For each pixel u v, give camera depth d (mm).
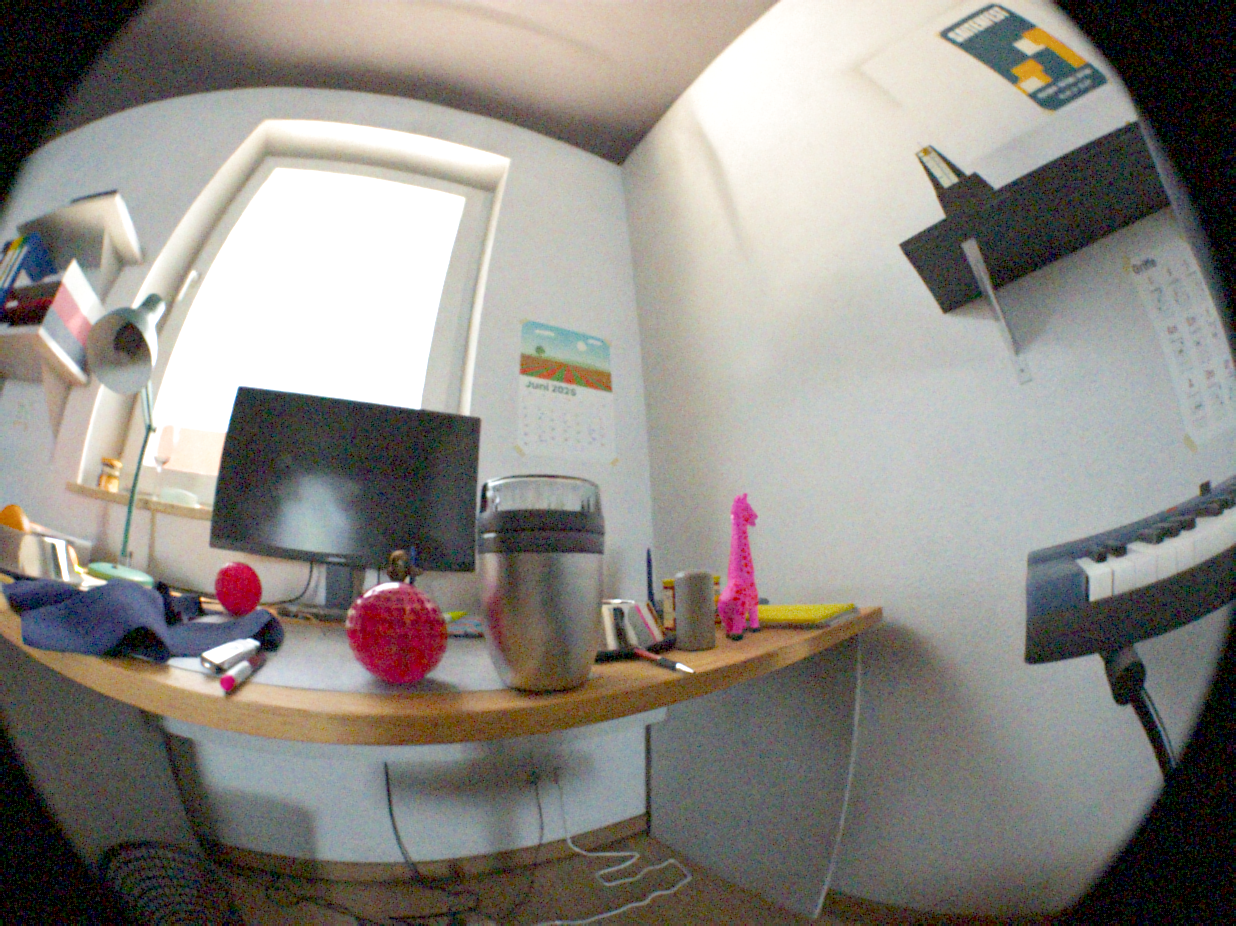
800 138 738
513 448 1023
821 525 702
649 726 1003
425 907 450
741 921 417
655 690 296
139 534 479
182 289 688
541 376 1117
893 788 423
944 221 319
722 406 980
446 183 1329
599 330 1272
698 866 661
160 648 156
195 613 311
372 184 1187
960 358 469
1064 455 303
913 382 552
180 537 546
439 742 208
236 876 268
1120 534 140
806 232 756
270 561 660
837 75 584
